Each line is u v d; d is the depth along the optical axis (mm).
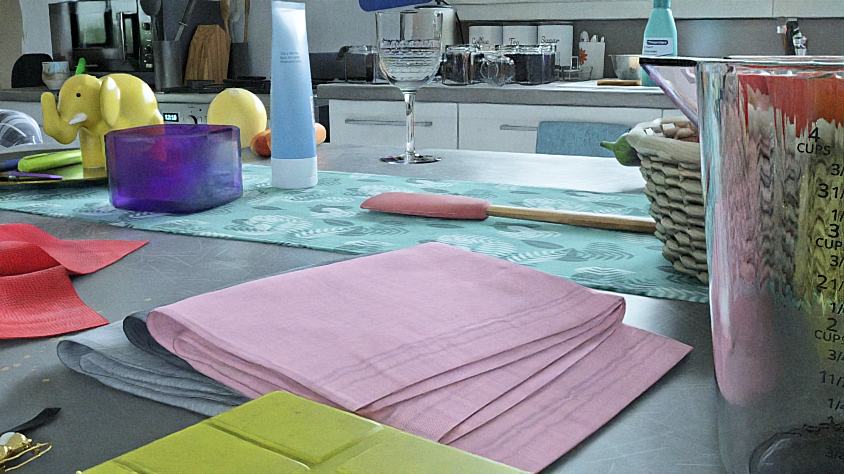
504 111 2111
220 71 2965
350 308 356
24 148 1142
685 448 285
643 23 2500
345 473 173
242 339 318
